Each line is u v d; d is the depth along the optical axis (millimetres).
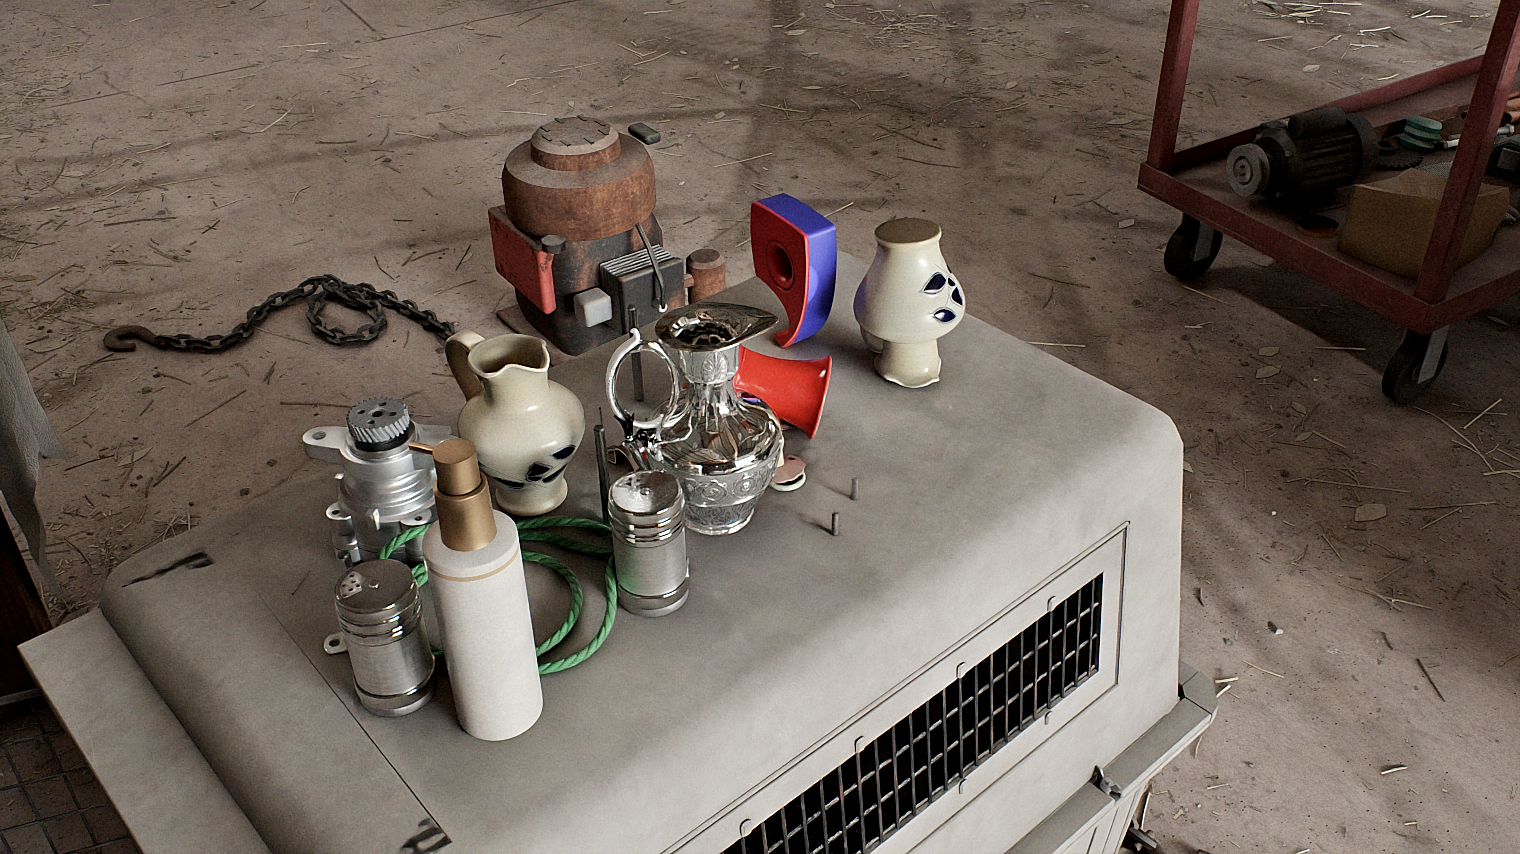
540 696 874
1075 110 3231
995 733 1550
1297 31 3639
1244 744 1650
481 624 802
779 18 3788
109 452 2175
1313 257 2171
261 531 1033
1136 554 1145
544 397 999
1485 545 1939
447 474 759
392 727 871
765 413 989
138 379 2346
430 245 2729
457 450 764
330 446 965
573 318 2307
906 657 967
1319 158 2302
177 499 2073
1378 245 2177
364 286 2555
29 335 2469
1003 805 1138
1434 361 2177
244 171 3027
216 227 2808
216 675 913
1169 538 1176
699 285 2351
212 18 3862
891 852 1043
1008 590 1028
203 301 2561
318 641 935
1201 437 2161
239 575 992
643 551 915
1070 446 1105
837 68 3474
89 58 3618
